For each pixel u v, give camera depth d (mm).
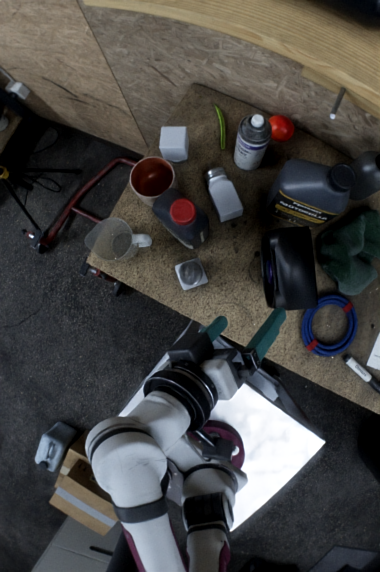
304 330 644
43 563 1022
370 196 645
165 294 671
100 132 1383
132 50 609
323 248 621
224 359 333
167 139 568
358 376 655
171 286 670
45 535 1652
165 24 473
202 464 637
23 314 1614
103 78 811
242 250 662
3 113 1397
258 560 1527
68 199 1589
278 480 817
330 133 606
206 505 515
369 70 197
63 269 1598
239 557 1591
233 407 818
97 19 506
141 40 555
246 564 1591
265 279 633
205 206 663
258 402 815
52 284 1602
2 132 1398
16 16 521
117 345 1592
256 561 1531
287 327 661
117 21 500
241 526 1585
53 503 1199
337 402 1547
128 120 1093
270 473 817
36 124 1535
